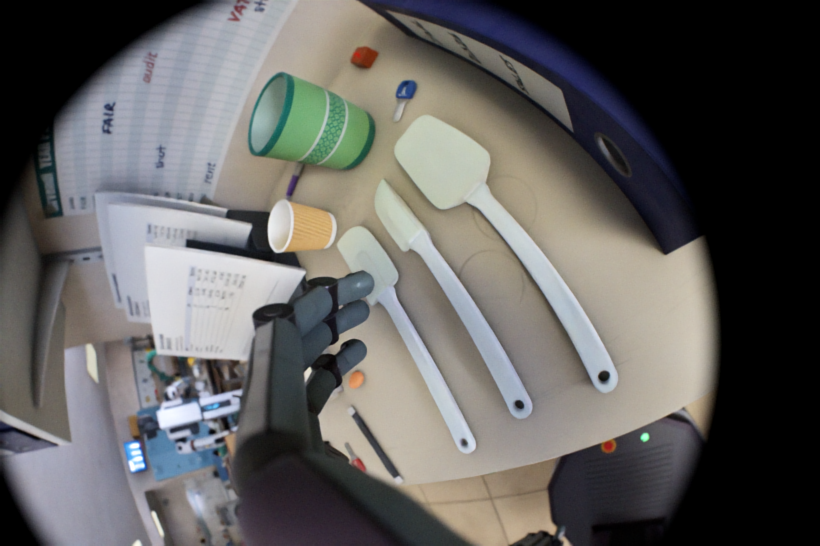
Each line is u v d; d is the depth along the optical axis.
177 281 0.306
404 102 0.192
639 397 0.105
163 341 0.423
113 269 0.359
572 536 0.583
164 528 4.508
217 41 0.160
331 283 0.113
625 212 0.096
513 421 0.180
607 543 0.427
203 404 1.845
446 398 0.219
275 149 0.199
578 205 0.119
